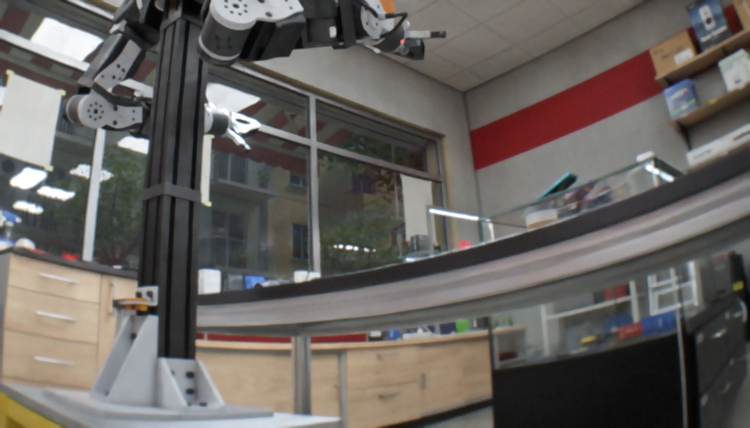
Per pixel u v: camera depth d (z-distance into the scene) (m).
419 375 2.947
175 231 0.719
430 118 5.338
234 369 2.268
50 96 3.059
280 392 2.364
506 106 5.480
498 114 5.518
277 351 2.459
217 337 2.294
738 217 0.482
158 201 0.748
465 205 5.093
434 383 2.987
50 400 0.527
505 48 5.251
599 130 4.564
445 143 5.361
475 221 5.087
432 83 5.639
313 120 4.381
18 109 2.883
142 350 0.597
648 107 4.255
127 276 2.152
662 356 0.989
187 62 0.870
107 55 0.990
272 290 0.978
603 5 4.688
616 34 4.775
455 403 3.005
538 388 1.203
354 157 4.493
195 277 0.704
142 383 0.571
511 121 5.363
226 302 1.060
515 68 5.569
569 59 5.099
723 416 0.972
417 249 3.772
